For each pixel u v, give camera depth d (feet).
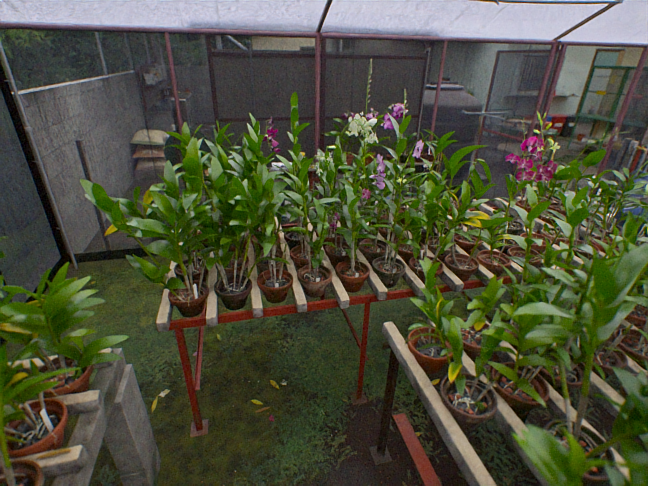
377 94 11.457
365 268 6.195
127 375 4.716
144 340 8.301
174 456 5.922
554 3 9.036
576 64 29.860
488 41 11.081
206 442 6.144
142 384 7.197
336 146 6.106
